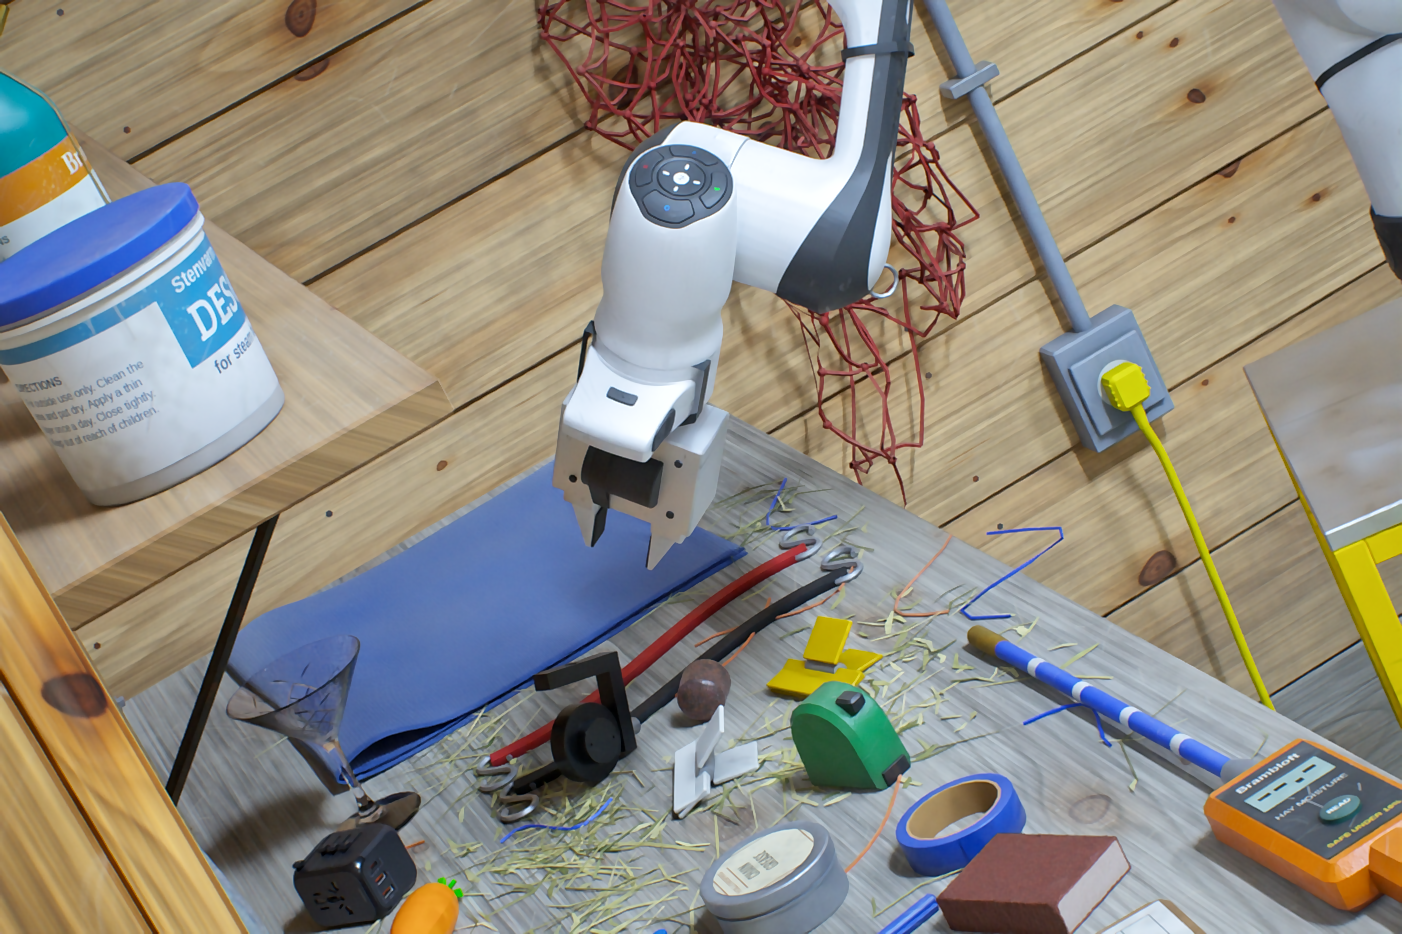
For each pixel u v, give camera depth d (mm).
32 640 1072
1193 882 2011
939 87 3420
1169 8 3490
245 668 3114
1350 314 3626
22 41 3126
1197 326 3570
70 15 3135
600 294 3352
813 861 2171
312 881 2503
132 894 1100
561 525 3102
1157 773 2155
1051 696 2326
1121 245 3523
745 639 2665
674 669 2680
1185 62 3505
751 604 2731
